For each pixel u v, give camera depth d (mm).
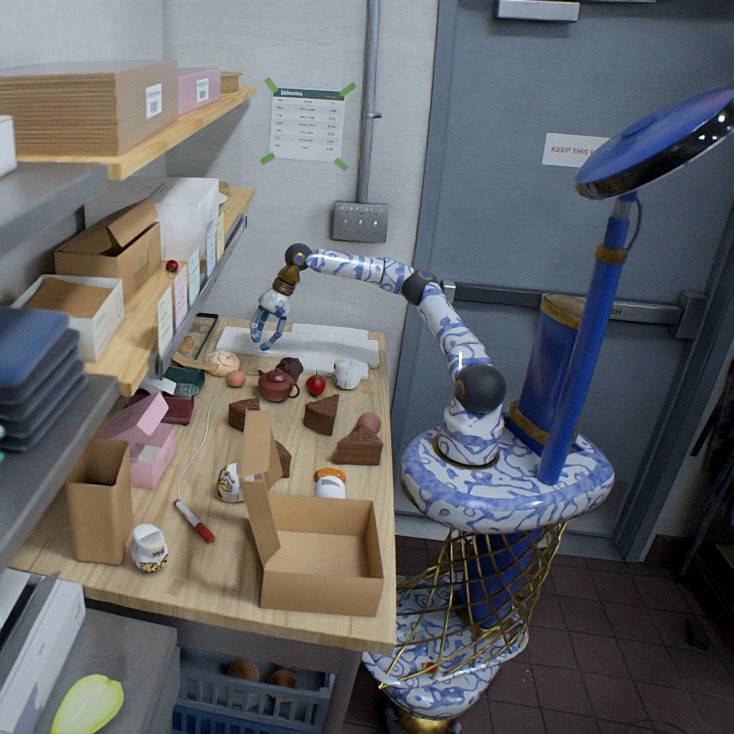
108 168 798
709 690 1680
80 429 749
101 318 989
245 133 1967
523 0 1616
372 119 1812
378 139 1855
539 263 1948
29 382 696
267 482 1201
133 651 1001
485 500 1255
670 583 2039
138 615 1182
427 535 2375
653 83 1637
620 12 1593
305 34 1794
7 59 1057
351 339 1982
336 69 1809
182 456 1494
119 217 1160
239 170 2021
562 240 1897
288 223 2044
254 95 1911
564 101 1735
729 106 846
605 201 1808
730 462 1624
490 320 2073
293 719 1322
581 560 2179
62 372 772
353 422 1593
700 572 2069
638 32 1598
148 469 1362
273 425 1597
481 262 2007
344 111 1850
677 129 868
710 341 1775
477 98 1812
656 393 1986
